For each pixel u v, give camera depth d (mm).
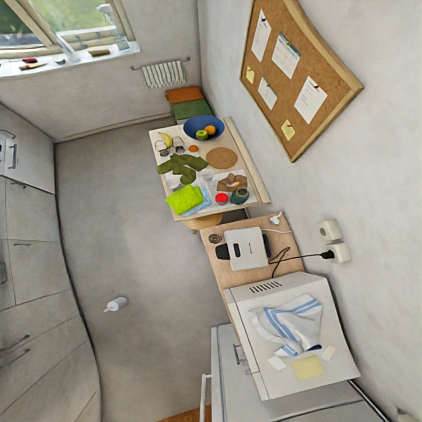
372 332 571
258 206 1562
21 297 1166
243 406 727
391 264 451
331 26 384
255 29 619
